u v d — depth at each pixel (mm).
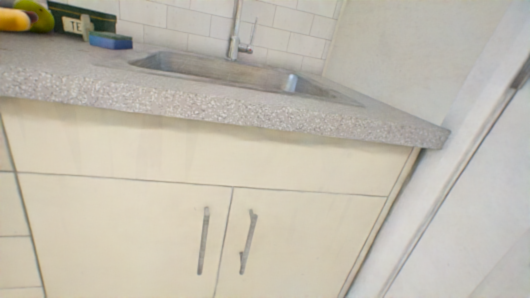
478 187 410
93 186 430
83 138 390
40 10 567
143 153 417
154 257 525
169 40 854
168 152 423
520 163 363
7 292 504
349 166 497
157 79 385
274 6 857
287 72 852
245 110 369
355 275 686
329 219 555
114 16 713
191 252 535
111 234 481
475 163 418
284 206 517
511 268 369
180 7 816
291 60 949
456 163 439
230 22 858
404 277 530
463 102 433
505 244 371
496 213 384
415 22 575
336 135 413
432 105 507
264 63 939
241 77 833
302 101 439
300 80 803
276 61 942
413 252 515
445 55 492
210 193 474
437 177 466
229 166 454
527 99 364
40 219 443
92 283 531
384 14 683
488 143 403
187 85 385
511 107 381
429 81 520
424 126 441
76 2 770
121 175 429
